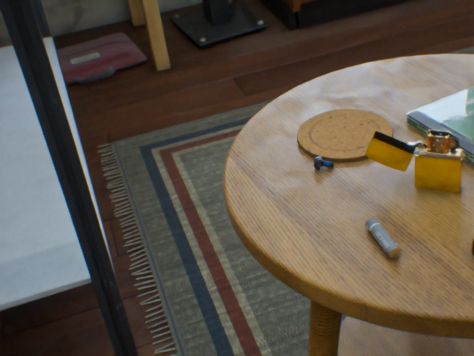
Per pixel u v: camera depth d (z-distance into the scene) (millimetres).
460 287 517
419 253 551
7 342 1262
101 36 2388
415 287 522
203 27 2291
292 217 607
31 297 1015
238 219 614
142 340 1224
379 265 545
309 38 2174
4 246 1114
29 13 781
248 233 597
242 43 2205
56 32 2433
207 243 1410
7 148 1370
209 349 1182
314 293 543
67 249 1088
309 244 575
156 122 1854
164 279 1337
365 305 517
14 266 1071
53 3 2381
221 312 1248
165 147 1734
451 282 522
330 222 595
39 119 847
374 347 871
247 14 2337
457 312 497
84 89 2068
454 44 2016
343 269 546
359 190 627
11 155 1346
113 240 1464
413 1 2311
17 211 1189
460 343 861
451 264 537
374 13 2271
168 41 2287
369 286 528
